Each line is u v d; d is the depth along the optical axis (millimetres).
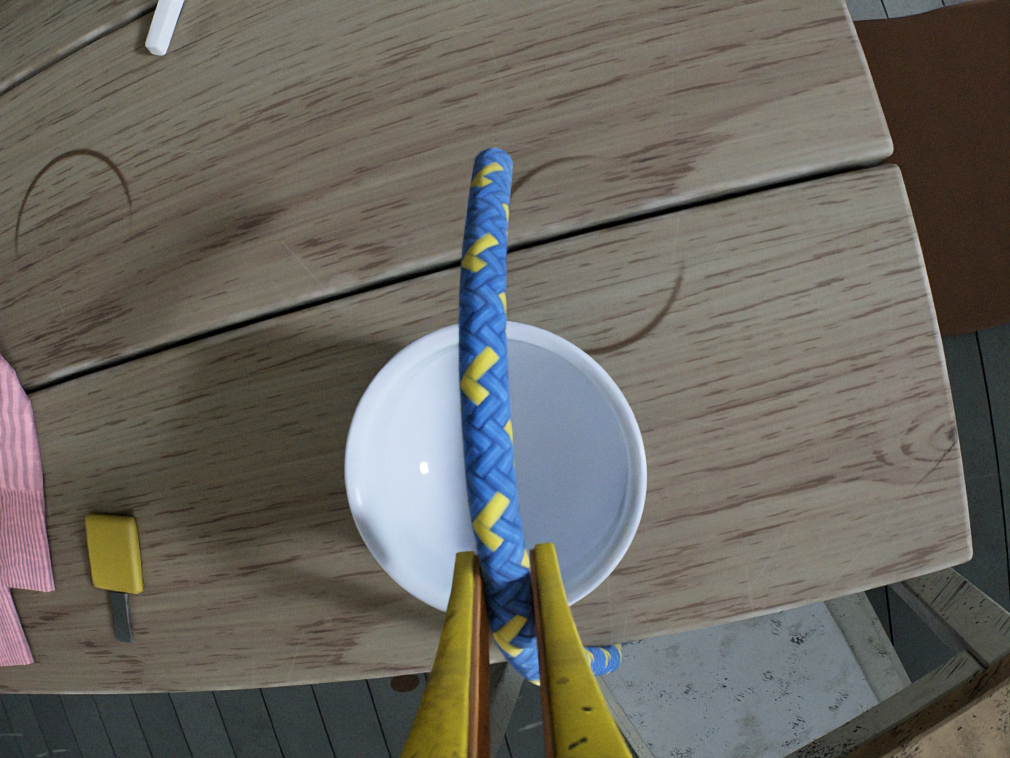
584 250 216
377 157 226
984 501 880
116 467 250
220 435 241
